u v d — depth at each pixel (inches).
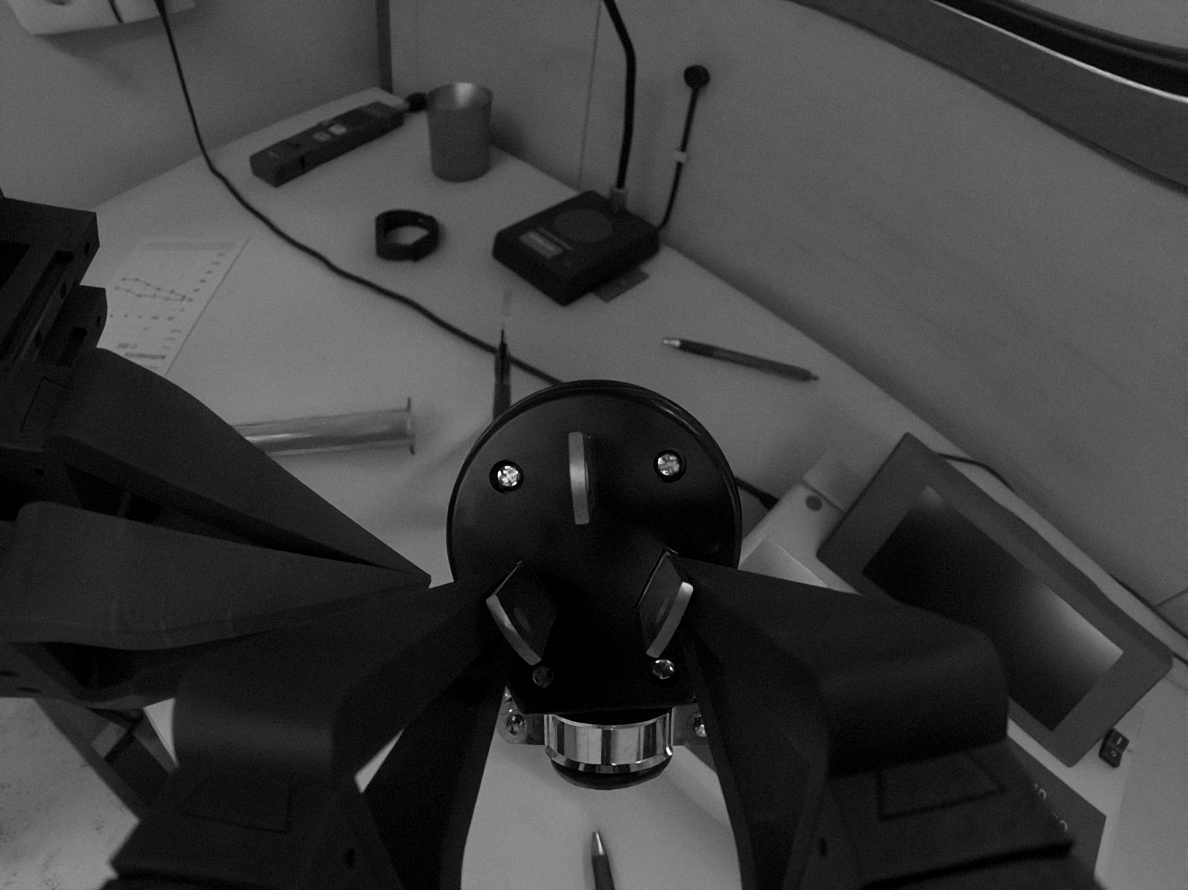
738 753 3.48
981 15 13.57
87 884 15.67
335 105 32.16
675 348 22.34
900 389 22.45
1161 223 12.90
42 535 2.94
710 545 5.14
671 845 12.89
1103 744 12.53
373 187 26.93
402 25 30.21
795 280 23.31
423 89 32.18
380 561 4.73
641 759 5.30
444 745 3.66
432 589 4.09
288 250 23.83
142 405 3.82
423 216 24.71
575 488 3.72
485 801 13.17
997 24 13.43
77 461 3.54
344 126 28.42
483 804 13.12
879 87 16.72
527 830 12.86
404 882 2.96
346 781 2.15
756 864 2.91
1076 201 14.23
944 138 16.20
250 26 27.56
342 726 2.18
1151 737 14.74
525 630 4.03
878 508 14.79
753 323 23.62
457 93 26.54
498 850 12.50
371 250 24.14
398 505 17.56
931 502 14.15
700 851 12.83
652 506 5.15
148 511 4.75
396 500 17.65
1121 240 13.81
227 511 4.06
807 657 2.33
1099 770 12.21
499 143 30.58
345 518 4.68
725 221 24.07
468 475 5.21
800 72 18.27
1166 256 13.17
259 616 3.80
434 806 3.28
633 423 5.16
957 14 13.52
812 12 16.65
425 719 3.83
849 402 21.71
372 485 17.85
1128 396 15.71
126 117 25.71
